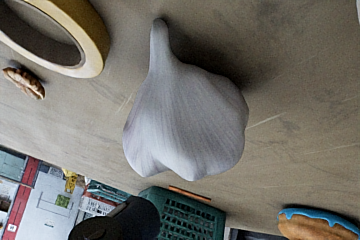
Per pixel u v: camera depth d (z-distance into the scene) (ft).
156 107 0.427
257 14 0.358
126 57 0.550
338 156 0.651
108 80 0.668
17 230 28.523
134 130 0.474
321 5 0.319
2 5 0.506
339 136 0.568
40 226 32.418
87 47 0.476
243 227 2.575
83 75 0.583
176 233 1.885
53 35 0.561
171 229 1.904
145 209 0.308
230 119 0.437
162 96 0.424
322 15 0.330
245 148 0.788
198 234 1.932
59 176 32.861
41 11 0.422
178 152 0.423
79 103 0.884
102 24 0.468
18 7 0.511
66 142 1.537
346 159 0.652
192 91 0.423
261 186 1.099
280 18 0.352
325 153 0.658
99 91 0.746
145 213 0.305
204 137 0.427
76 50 0.564
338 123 0.526
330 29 0.344
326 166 0.725
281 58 0.417
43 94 0.811
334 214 1.107
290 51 0.398
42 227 32.490
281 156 0.759
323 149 0.643
